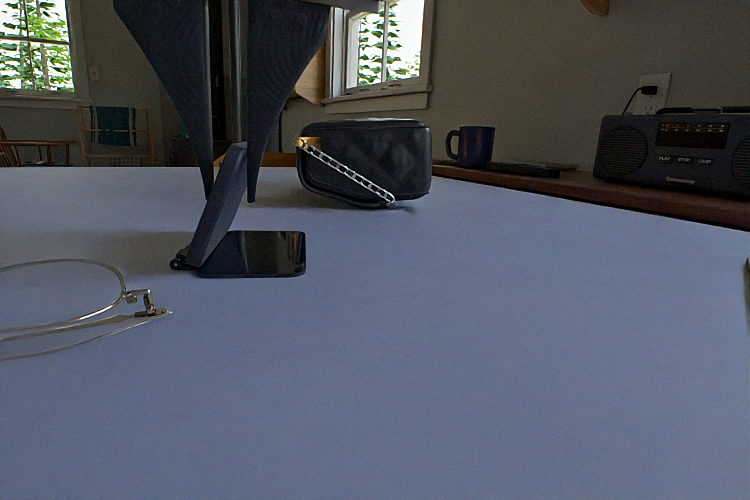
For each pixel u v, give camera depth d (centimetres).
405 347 14.5
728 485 9.0
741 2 79.0
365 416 10.8
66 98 353.3
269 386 11.9
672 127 67.5
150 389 11.5
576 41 110.5
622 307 19.1
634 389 12.6
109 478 8.4
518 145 131.0
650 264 26.5
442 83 160.7
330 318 16.5
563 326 16.8
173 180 56.5
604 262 26.5
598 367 13.8
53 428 9.7
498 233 33.4
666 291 21.5
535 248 29.2
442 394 11.9
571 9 110.9
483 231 33.8
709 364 14.2
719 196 63.8
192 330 15.0
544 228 36.3
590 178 85.8
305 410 10.9
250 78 17.9
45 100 348.2
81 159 372.5
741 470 9.4
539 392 12.2
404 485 8.7
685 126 65.8
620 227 38.6
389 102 192.9
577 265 25.5
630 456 9.8
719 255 29.8
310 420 10.6
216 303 17.4
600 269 24.9
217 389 11.6
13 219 30.2
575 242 31.6
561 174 93.0
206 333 14.8
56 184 48.2
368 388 12.1
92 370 12.2
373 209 41.4
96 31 354.4
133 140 371.9
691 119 65.1
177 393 11.4
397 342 14.9
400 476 8.9
